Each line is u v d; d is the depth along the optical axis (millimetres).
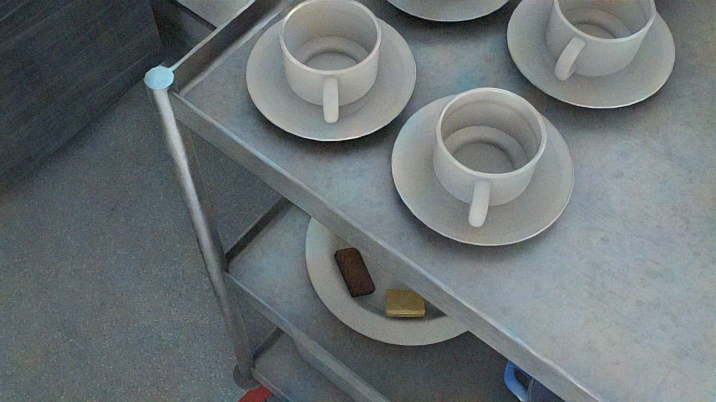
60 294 1554
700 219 667
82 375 1477
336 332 981
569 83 727
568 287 636
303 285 1011
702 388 598
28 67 1472
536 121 638
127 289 1560
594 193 678
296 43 717
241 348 1206
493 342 609
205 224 885
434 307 992
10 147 1550
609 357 608
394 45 735
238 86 729
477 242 634
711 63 748
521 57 729
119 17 1587
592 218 666
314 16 708
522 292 633
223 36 732
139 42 1677
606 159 695
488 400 942
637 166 692
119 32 1611
